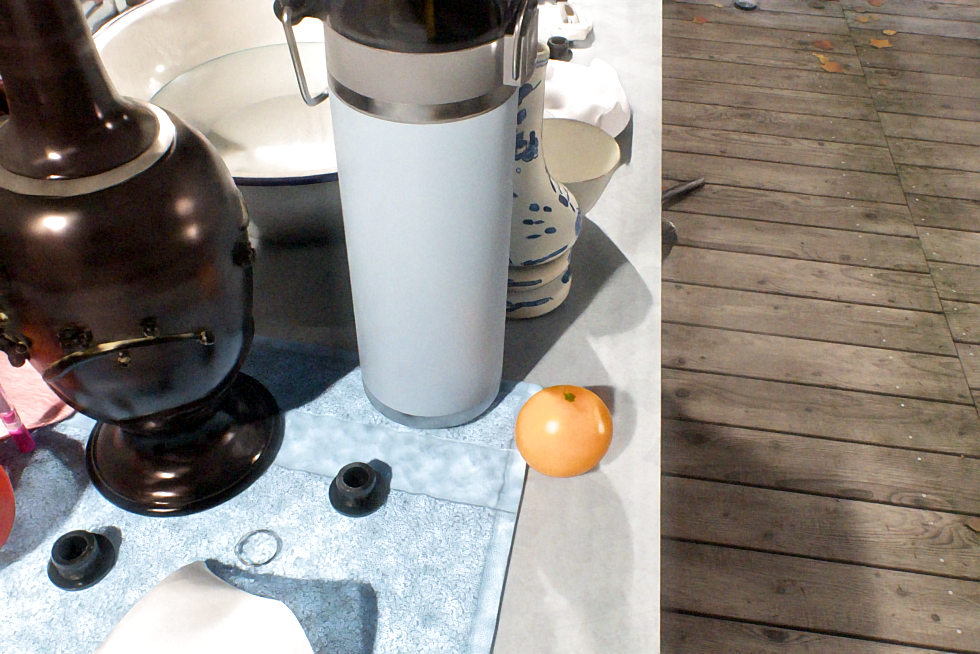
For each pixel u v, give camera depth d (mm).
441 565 419
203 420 424
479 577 415
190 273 336
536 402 441
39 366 356
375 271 394
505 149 363
